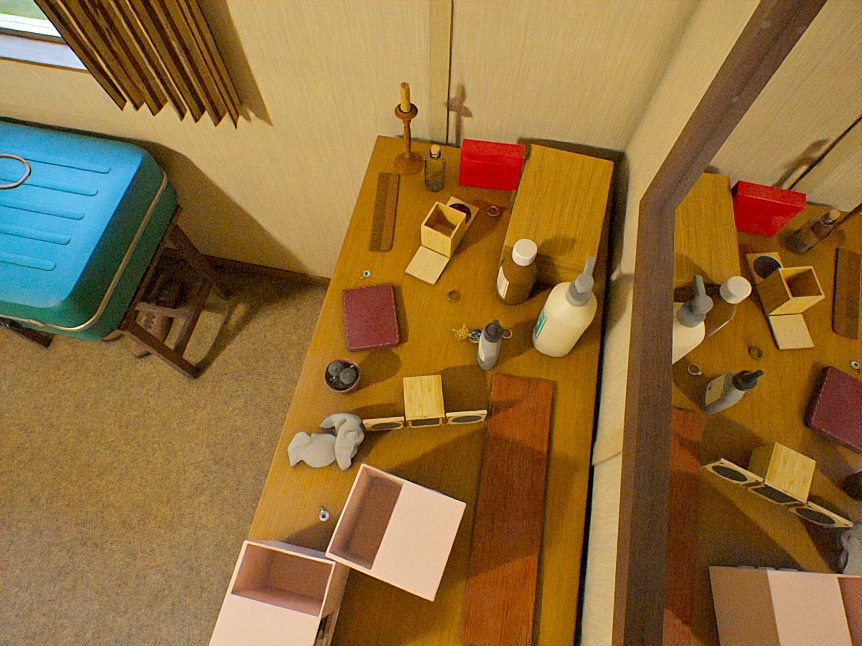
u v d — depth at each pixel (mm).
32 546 1533
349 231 962
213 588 1488
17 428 1670
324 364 860
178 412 1690
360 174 1251
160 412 1690
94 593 1484
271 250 1716
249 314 1828
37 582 1495
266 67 1008
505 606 712
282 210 1474
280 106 1097
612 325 861
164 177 1306
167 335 1795
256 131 1186
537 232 855
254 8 894
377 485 781
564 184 893
